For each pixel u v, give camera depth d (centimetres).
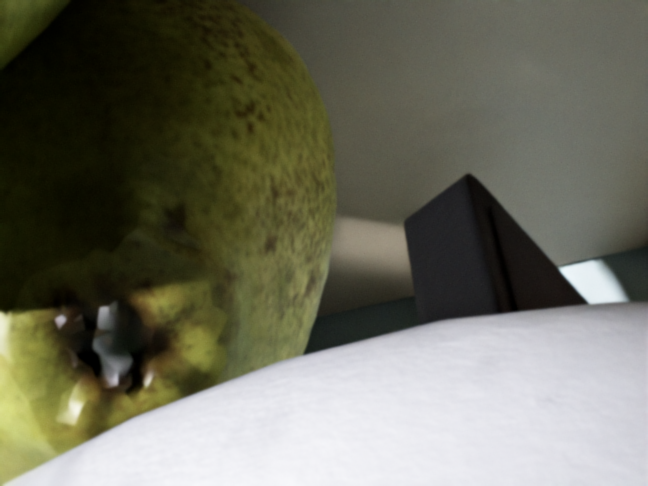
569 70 27.2
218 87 19.0
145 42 18.9
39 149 18.1
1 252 18.0
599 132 29.4
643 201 32.3
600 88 27.9
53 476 5.6
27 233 17.9
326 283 34.0
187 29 19.4
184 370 18.4
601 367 5.0
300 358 5.7
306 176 19.9
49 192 18.0
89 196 17.9
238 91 19.2
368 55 26.0
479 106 27.9
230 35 19.8
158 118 18.4
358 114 27.6
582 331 5.3
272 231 19.2
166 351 18.4
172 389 18.4
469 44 26.0
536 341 5.3
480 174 30.3
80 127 18.2
